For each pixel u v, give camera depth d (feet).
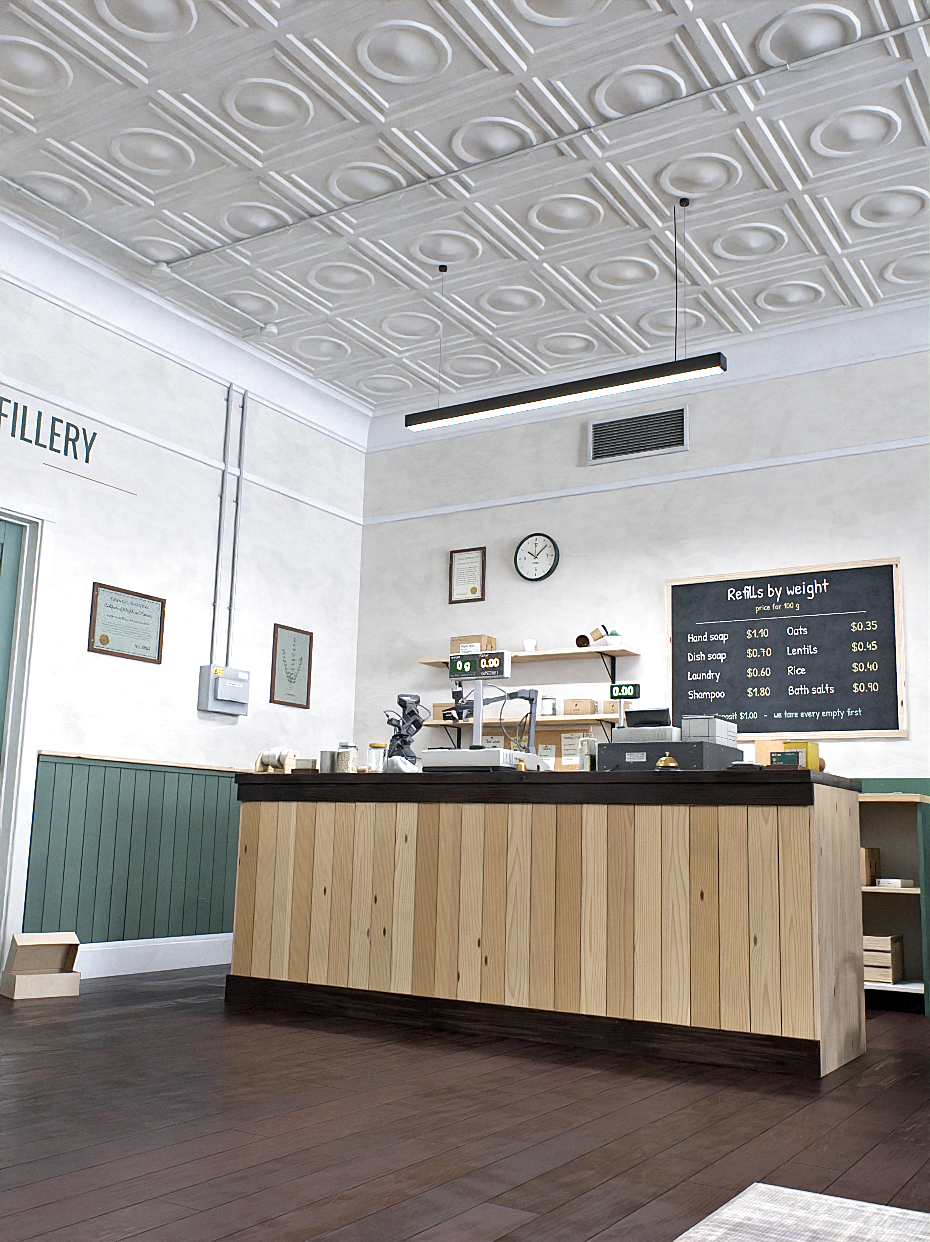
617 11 12.354
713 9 12.248
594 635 20.781
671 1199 7.499
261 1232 6.668
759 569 19.897
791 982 11.909
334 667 23.495
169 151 15.112
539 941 13.456
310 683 22.720
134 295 18.979
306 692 22.660
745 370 20.478
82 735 18.075
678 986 12.517
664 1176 8.014
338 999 14.722
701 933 12.480
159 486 19.798
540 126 14.371
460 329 20.176
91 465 18.588
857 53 12.909
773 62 13.058
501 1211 7.163
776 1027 11.918
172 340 20.072
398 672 23.513
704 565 20.433
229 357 21.100
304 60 13.232
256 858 15.856
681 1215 7.181
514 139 14.652
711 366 15.144
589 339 20.375
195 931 19.768
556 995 13.236
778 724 19.256
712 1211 7.276
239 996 15.561
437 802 14.486
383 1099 10.128
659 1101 10.347
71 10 12.549
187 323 19.970
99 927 18.055
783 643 19.430
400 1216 7.016
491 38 12.784
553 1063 11.983
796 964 11.912
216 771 20.406
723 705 19.801
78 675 18.089
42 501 17.740
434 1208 7.185
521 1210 7.193
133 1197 7.239
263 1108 9.676
